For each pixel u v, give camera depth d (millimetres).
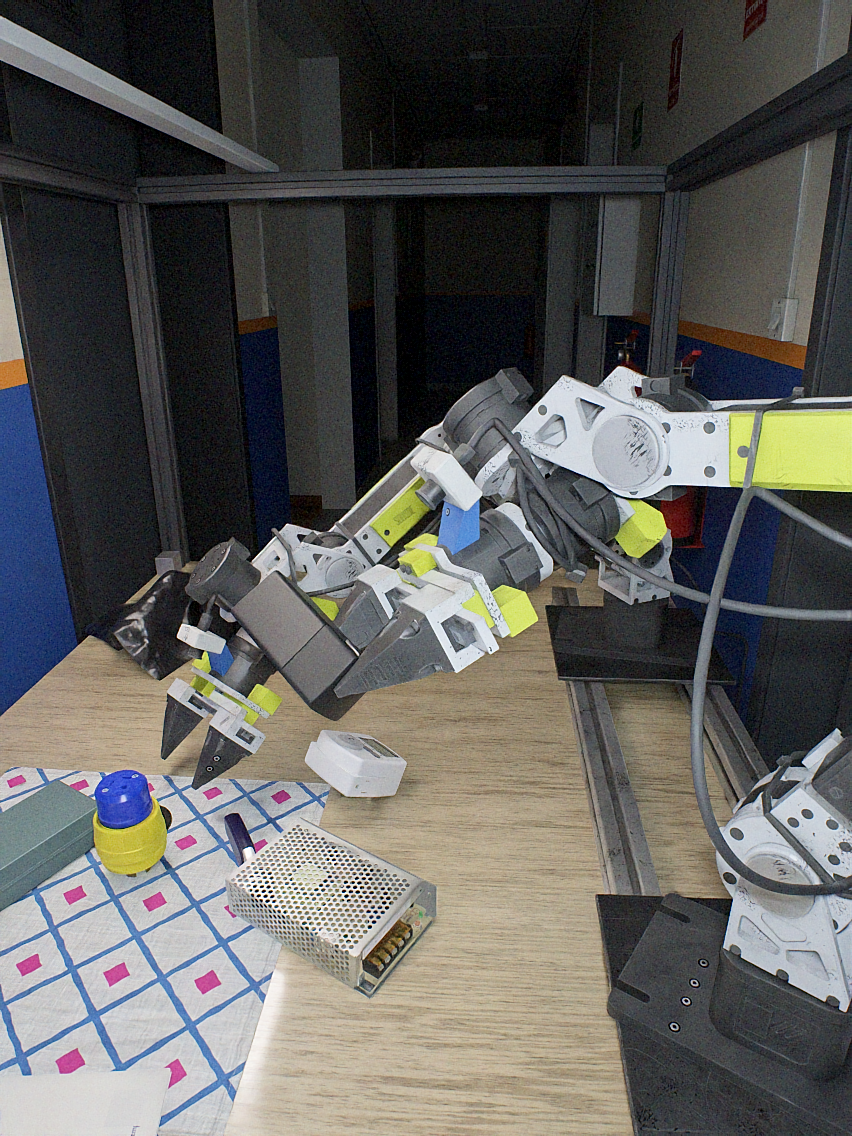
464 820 771
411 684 1035
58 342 1646
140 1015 559
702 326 1885
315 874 649
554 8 4042
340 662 436
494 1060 526
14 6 1427
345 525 844
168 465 1391
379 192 1196
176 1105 494
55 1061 522
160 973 595
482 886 685
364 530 805
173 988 582
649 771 844
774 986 446
